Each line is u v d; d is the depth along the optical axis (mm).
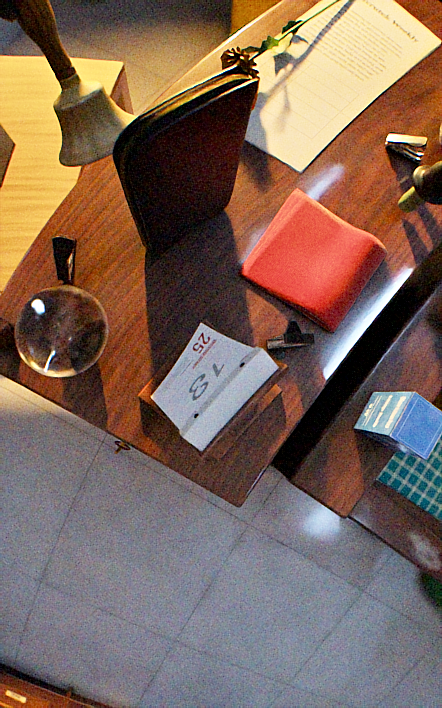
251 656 1643
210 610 1481
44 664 1381
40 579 1220
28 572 1194
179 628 1481
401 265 403
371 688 1960
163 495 1222
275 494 1331
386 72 233
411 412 412
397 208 359
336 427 516
